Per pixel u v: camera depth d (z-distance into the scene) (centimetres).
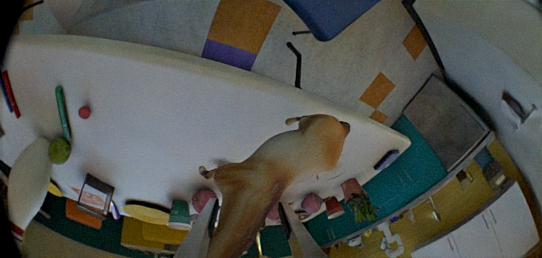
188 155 30.0
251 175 11.9
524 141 32.7
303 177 14.1
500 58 28.6
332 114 30.8
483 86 61.5
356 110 142.8
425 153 127.6
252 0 67.1
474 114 83.7
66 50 8.6
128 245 109.7
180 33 69.0
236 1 65.7
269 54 91.5
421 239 139.2
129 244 111.2
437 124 117.4
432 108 123.4
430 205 144.8
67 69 10.2
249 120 27.4
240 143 30.9
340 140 15.1
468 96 101.9
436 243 103.4
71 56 9.6
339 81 116.0
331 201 65.7
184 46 74.8
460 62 72.6
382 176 166.7
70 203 42.1
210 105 23.5
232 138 29.5
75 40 9.4
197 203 35.3
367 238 209.6
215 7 65.1
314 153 13.5
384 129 40.9
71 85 12.1
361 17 82.1
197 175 35.5
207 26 71.1
